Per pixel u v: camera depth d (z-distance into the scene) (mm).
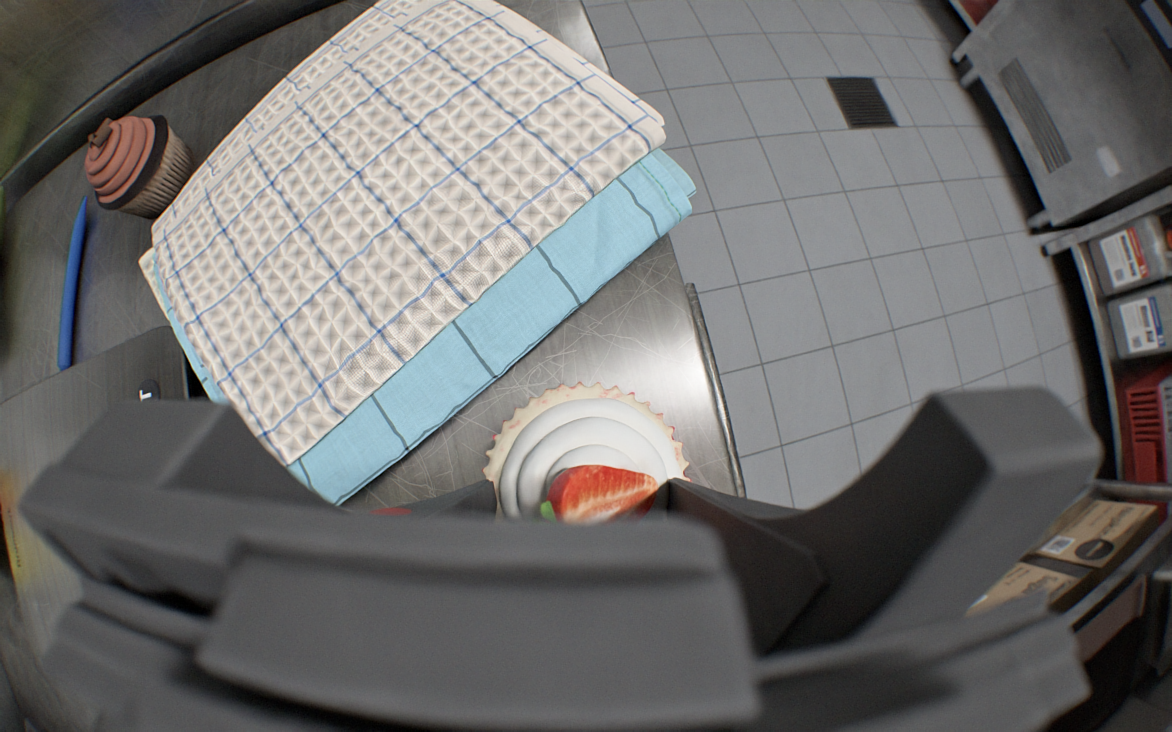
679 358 194
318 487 181
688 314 196
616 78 1176
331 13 234
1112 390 823
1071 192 808
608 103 189
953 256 1058
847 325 1055
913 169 1096
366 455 183
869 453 1013
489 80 193
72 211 233
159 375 185
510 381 197
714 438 189
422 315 180
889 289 1059
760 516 74
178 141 208
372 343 180
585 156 185
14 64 150
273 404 179
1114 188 653
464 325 188
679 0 1209
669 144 1140
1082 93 643
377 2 232
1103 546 583
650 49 1185
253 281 188
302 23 235
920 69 1140
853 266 1072
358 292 183
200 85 235
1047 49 691
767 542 67
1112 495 708
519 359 198
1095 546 604
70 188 237
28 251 234
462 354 187
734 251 1095
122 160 175
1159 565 406
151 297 215
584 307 199
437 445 195
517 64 193
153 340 188
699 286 1089
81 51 181
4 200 237
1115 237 755
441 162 188
